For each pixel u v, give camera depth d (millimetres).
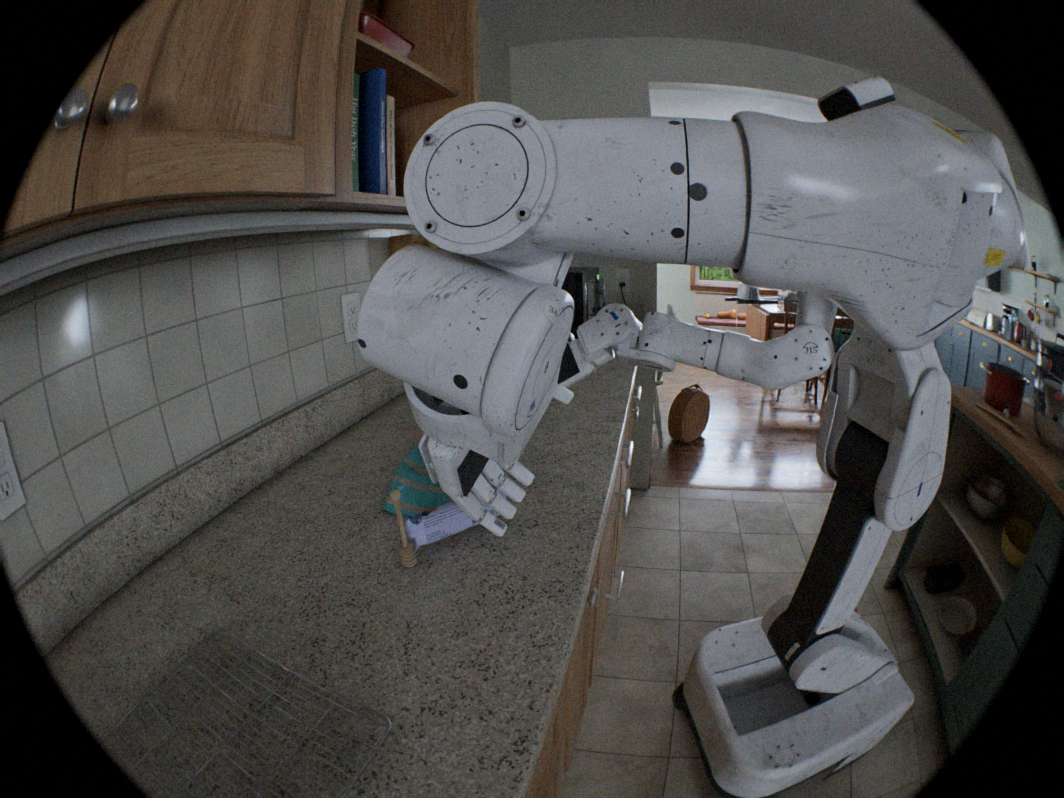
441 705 338
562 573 523
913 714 713
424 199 198
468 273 220
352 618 443
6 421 213
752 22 1281
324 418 920
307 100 392
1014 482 892
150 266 475
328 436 935
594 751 998
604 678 1273
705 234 177
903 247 140
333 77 421
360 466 814
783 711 825
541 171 181
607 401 1114
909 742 607
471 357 207
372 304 217
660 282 5534
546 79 1887
